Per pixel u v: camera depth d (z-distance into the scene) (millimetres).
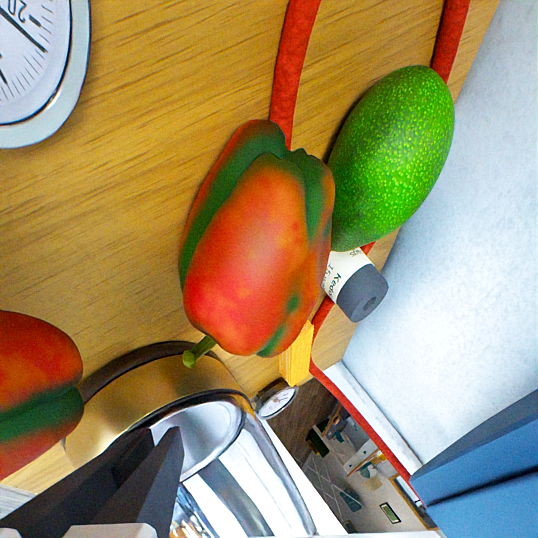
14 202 129
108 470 90
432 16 161
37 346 133
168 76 124
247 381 368
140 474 80
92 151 129
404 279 344
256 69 138
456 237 278
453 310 317
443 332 340
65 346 144
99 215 149
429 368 383
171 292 207
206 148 151
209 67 129
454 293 307
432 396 404
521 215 233
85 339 199
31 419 142
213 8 116
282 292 157
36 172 125
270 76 143
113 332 207
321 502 1477
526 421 161
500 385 320
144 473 81
